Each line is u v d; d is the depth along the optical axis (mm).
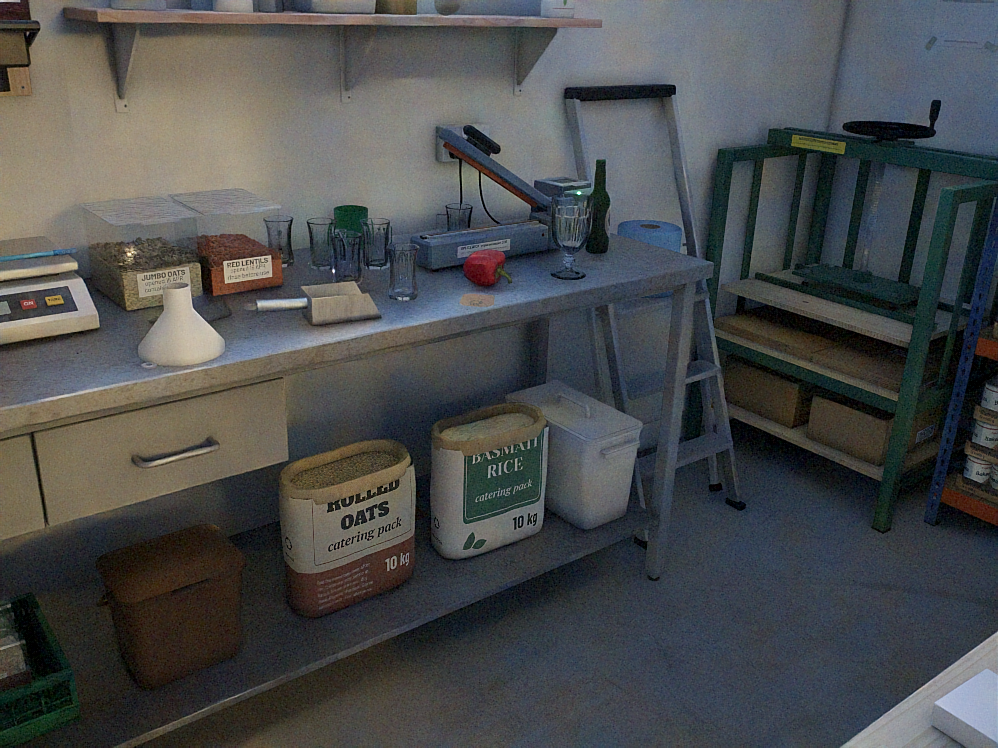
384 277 2053
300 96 2168
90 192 1955
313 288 1793
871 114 3297
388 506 2082
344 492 1968
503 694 2150
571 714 2097
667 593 2538
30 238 1835
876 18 3212
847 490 3113
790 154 3237
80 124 1902
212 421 1621
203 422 1612
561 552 2342
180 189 2067
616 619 2424
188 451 1570
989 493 2774
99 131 1928
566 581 2576
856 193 3329
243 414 1654
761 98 3160
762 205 3345
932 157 2759
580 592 2530
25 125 1843
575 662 2262
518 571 2258
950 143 3099
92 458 1512
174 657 1838
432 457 2239
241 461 1681
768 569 2661
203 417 1609
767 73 3139
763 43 3080
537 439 2299
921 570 2680
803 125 3345
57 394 1415
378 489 2050
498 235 2172
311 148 2225
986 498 2784
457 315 1828
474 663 2247
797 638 2374
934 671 2271
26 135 1849
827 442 3036
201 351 1551
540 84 2578
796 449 3390
